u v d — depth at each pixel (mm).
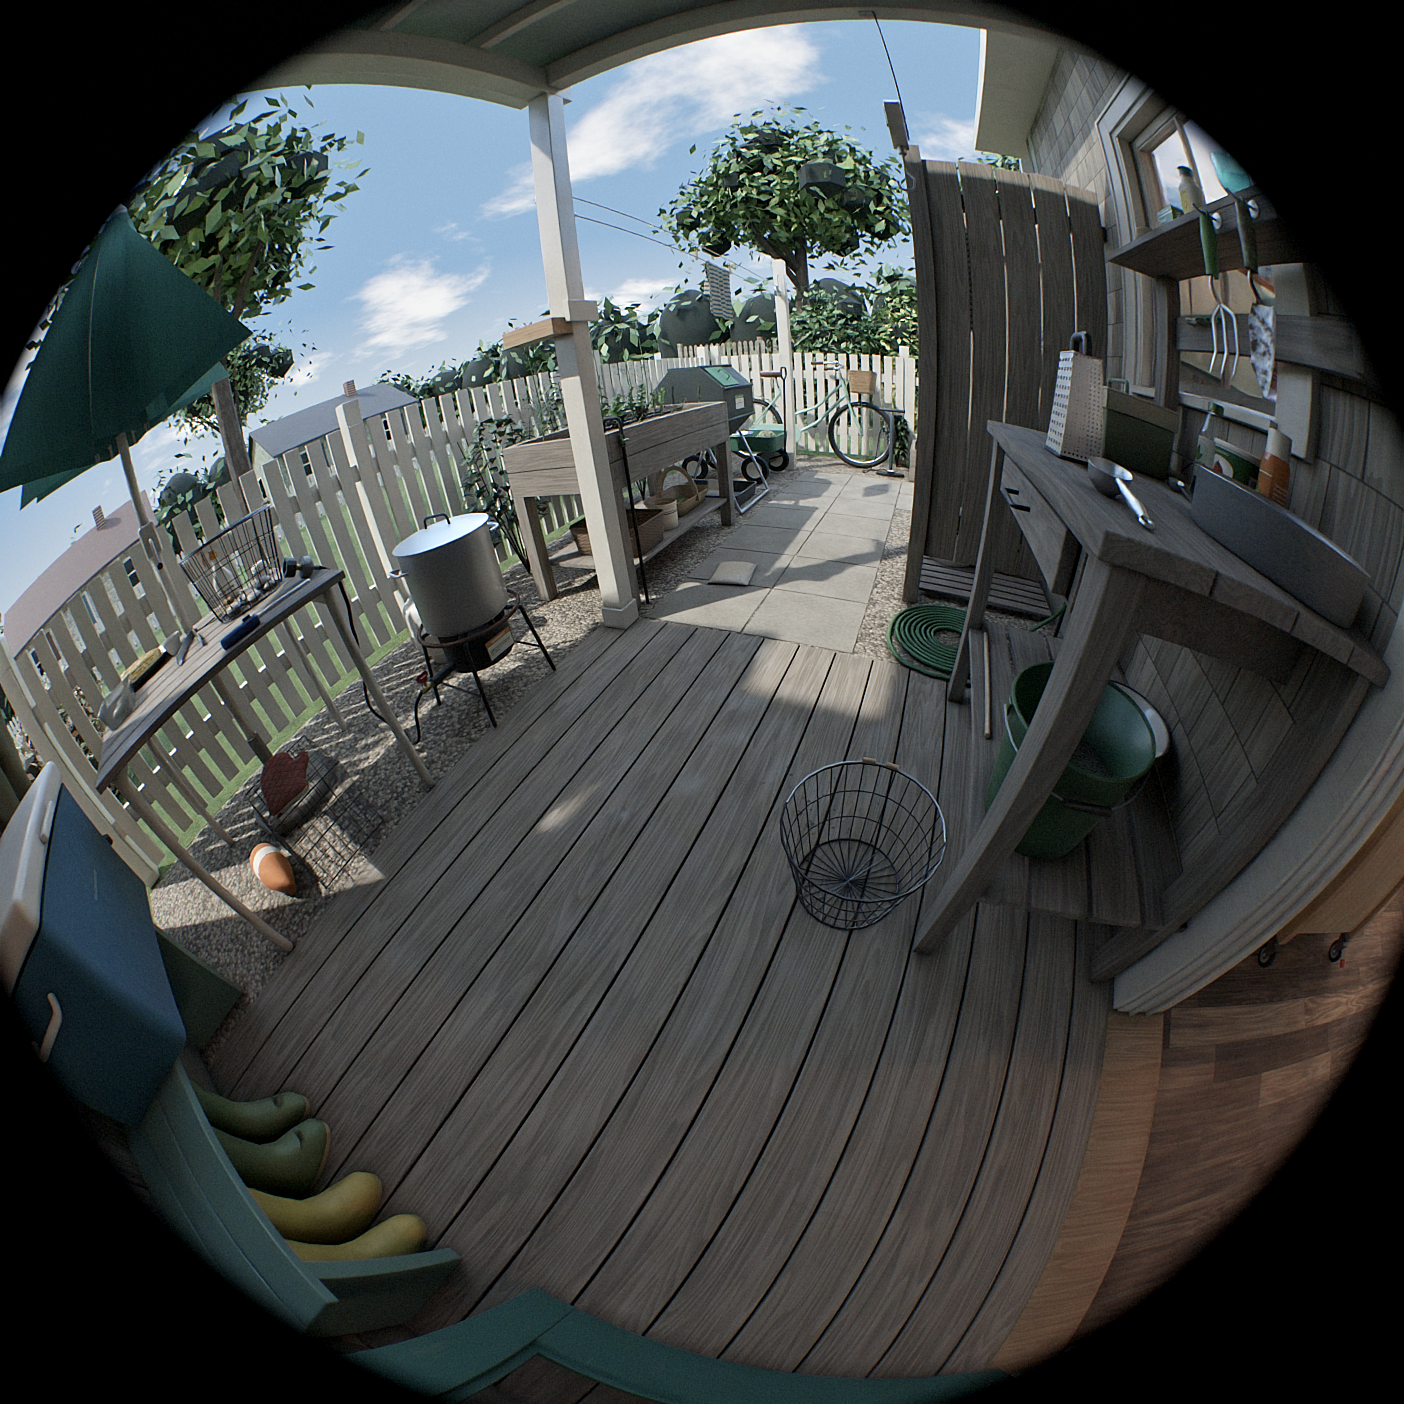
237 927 861
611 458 1651
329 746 1530
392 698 1748
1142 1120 333
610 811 1218
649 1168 534
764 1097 638
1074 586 459
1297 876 217
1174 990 439
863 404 3636
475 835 1180
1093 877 600
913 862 998
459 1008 789
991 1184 386
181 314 365
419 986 821
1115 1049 498
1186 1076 348
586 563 2105
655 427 1852
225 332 512
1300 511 245
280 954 826
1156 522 317
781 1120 596
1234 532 256
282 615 773
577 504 3142
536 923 967
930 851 1025
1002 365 1176
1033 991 682
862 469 3980
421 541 1222
